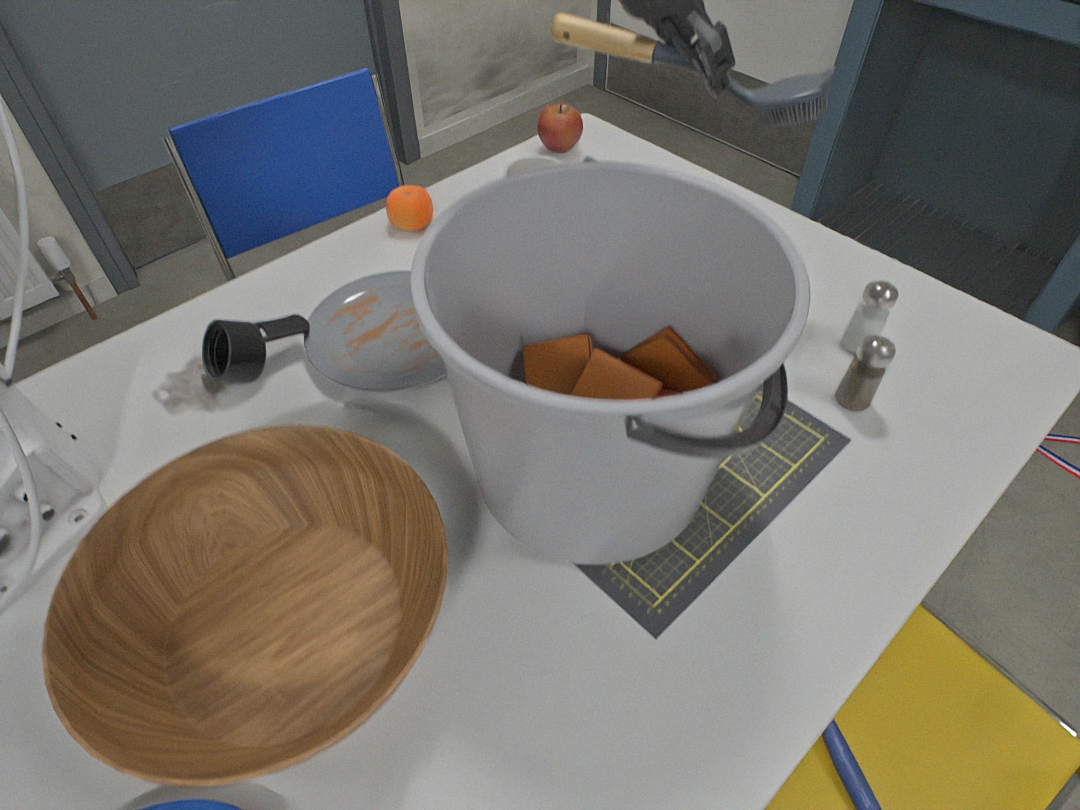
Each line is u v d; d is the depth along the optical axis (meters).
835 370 0.773
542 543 0.595
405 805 0.496
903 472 0.682
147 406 0.744
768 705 0.540
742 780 0.505
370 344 0.797
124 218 1.980
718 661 0.562
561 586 0.606
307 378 0.769
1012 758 0.787
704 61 0.628
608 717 0.534
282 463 0.626
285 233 1.185
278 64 2.042
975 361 0.781
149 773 0.432
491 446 0.514
